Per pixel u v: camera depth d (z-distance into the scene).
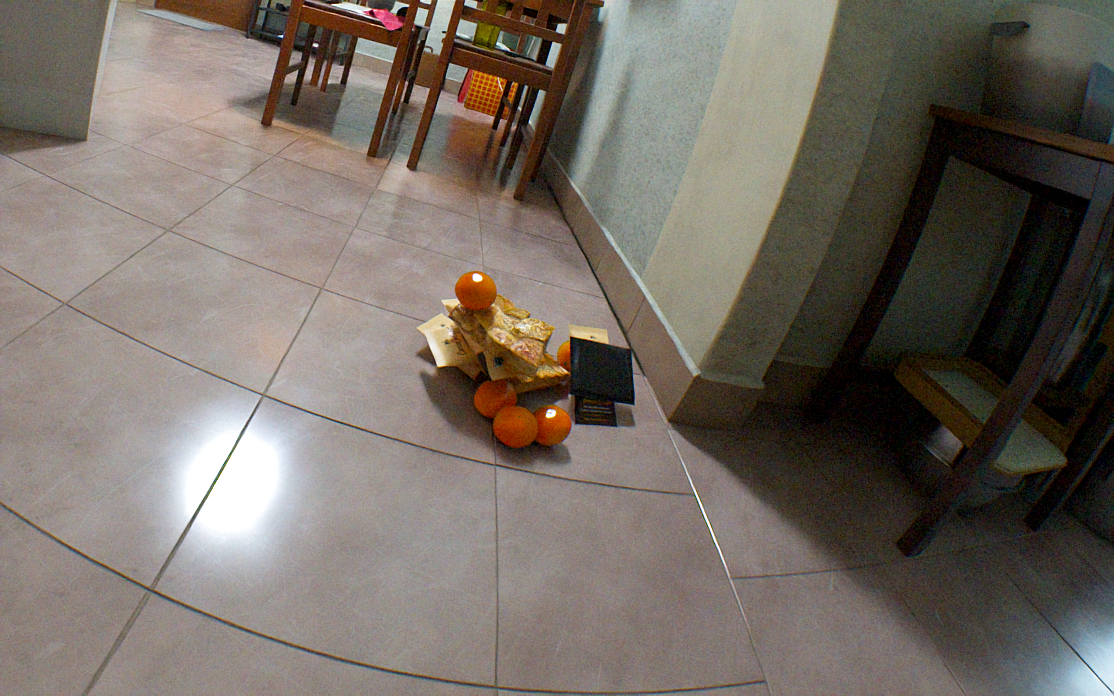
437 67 1.778
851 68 0.596
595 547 0.443
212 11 4.327
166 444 0.486
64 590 0.280
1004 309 0.573
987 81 0.565
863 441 0.619
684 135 1.027
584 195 1.588
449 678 0.279
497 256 1.246
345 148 1.834
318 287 0.917
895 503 0.441
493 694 0.262
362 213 1.314
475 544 0.441
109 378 0.553
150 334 0.660
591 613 0.351
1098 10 0.501
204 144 1.481
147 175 1.165
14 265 0.690
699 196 0.888
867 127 0.597
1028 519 0.288
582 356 0.746
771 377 0.755
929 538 0.318
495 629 0.334
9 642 0.211
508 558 0.425
